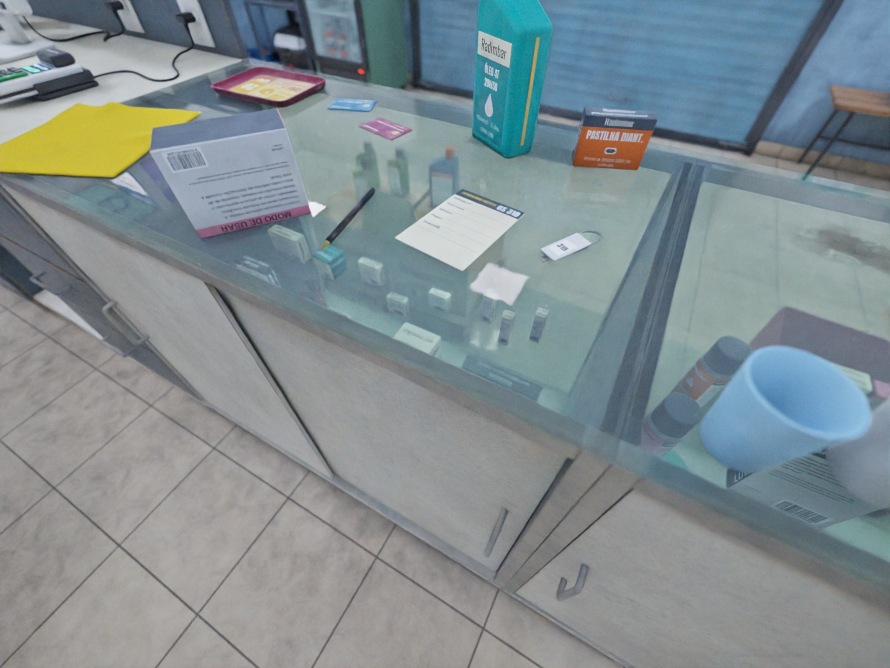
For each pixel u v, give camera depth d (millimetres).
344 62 2995
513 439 404
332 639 958
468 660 933
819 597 303
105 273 721
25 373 1466
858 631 309
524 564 660
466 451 489
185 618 985
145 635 962
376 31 2880
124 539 1101
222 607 999
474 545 825
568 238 474
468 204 533
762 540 282
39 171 588
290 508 1156
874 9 2004
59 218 620
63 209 563
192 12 912
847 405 252
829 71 2225
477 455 481
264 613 991
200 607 999
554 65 2823
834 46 2153
